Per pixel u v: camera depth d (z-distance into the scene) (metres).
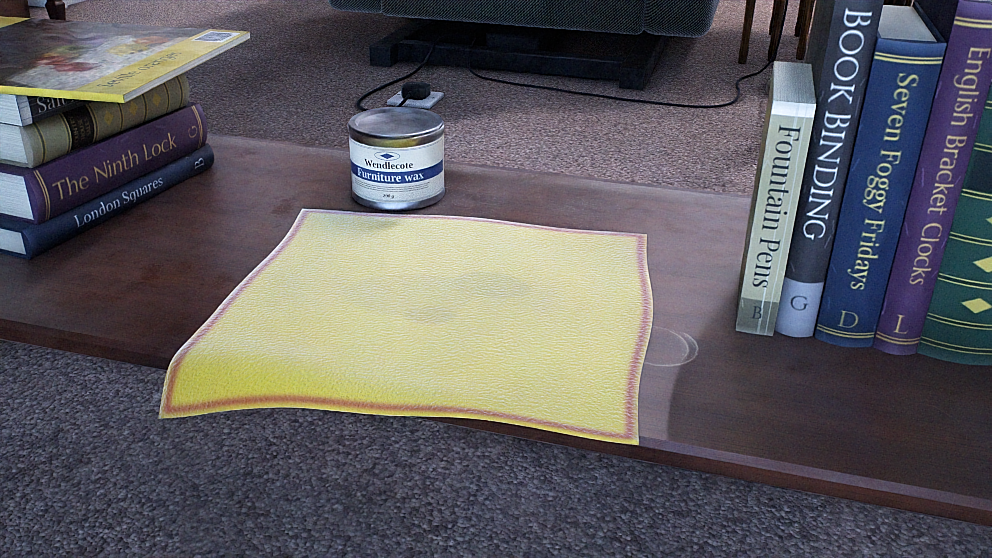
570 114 1.636
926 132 0.530
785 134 0.547
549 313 0.631
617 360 0.577
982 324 0.568
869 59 0.523
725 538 0.685
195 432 0.791
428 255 0.710
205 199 0.806
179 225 0.755
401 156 0.765
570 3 1.773
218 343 0.585
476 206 0.801
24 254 0.698
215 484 0.731
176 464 0.752
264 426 0.800
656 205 0.809
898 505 0.479
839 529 0.696
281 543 0.674
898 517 0.708
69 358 0.893
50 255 0.702
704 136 1.536
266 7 2.463
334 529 0.687
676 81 1.847
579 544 0.677
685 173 1.377
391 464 0.757
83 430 0.791
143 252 0.709
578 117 1.621
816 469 0.487
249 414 0.816
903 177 0.542
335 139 1.494
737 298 0.656
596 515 0.705
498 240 0.736
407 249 0.719
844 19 0.514
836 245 0.575
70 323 0.611
